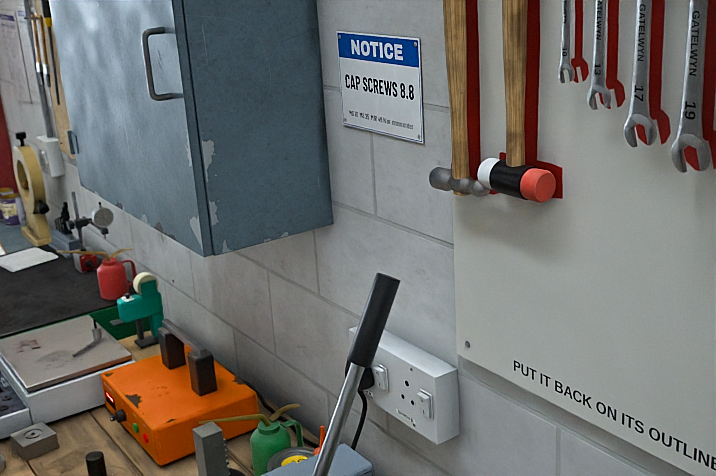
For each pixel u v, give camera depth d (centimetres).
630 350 103.6
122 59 152.4
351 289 156.1
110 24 153.3
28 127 317.2
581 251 106.3
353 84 140.0
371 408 160.2
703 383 96.0
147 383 183.2
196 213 141.2
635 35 90.1
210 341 218.7
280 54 142.0
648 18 88.3
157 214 156.2
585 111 100.7
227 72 137.5
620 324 103.9
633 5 92.0
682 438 100.2
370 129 139.0
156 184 153.1
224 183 141.7
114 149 167.4
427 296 137.4
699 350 95.4
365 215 146.6
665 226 95.3
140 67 146.3
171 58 134.9
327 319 166.0
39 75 268.8
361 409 163.4
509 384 125.9
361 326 96.8
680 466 101.5
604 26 93.1
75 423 187.5
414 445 151.0
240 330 201.5
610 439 111.8
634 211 98.2
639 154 95.8
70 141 187.9
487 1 109.4
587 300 107.4
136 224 244.1
